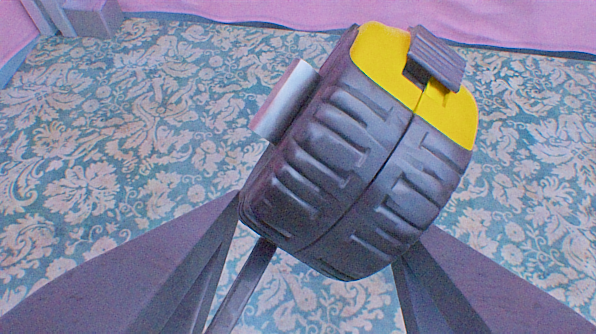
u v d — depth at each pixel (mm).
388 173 81
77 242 277
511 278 77
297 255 100
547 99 354
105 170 310
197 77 366
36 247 275
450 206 294
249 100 351
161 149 322
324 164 81
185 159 316
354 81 80
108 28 385
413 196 82
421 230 86
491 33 381
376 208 83
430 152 82
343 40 114
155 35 399
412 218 83
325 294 259
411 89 85
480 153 321
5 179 306
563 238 280
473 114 92
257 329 247
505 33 378
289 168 82
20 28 379
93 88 359
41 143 325
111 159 316
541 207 294
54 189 301
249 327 247
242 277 129
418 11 375
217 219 99
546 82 365
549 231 283
